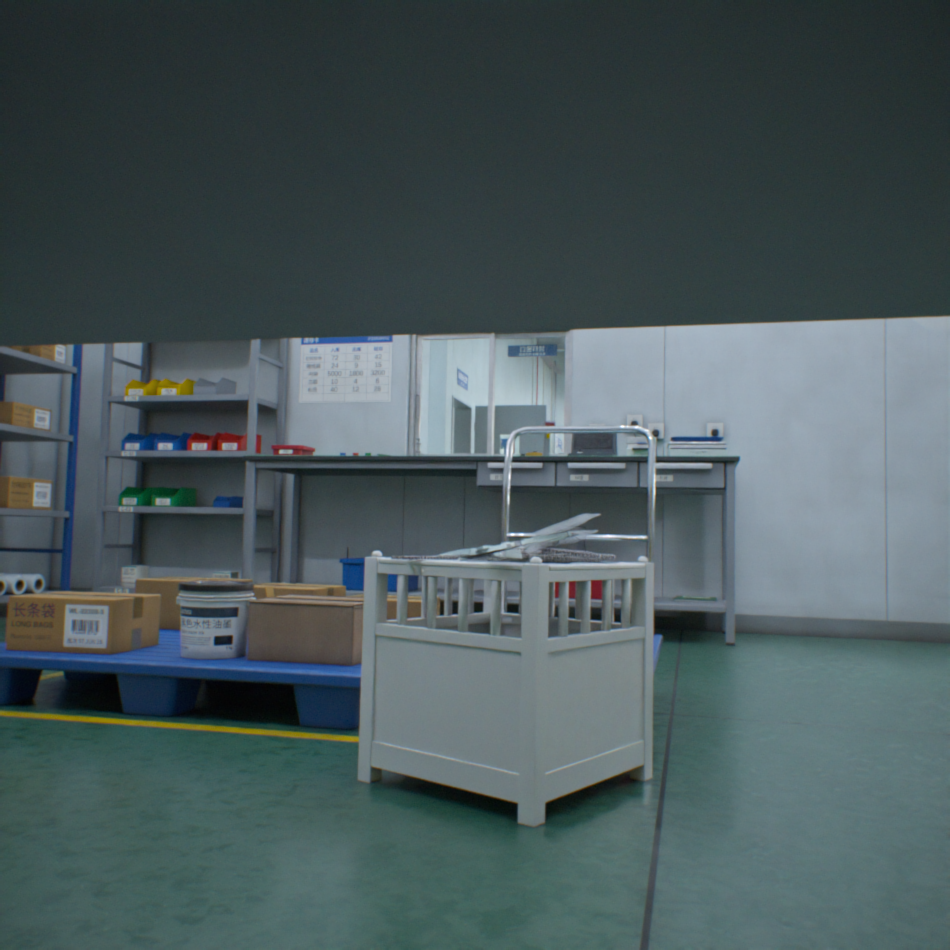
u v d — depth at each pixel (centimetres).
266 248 32.7
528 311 40.8
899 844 146.2
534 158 24.4
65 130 23.5
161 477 571.1
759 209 27.8
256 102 21.7
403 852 136.2
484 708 157.9
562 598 159.2
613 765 170.5
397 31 18.5
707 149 23.7
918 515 467.1
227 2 17.7
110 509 530.1
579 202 27.5
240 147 24.2
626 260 33.1
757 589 482.7
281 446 508.7
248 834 142.9
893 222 28.7
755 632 481.1
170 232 31.2
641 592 182.8
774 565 481.6
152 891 120.0
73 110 22.4
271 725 223.4
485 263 33.8
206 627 237.5
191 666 227.7
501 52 19.2
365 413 542.2
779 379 487.8
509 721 154.3
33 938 106.1
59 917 111.8
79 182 27.0
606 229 29.8
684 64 19.5
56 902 116.2
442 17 18.0
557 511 510.8
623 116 21.9
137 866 128.7
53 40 19.3
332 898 118.6
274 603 236.4
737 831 150.1
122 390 582.2
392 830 146.1
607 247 31.7
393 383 539.4
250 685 271.7
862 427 476.3
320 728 221.1
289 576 546.1
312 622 233.6
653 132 22.8
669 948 106.6
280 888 121.6
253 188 27.1
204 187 27.1
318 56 19.5
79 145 24.4
